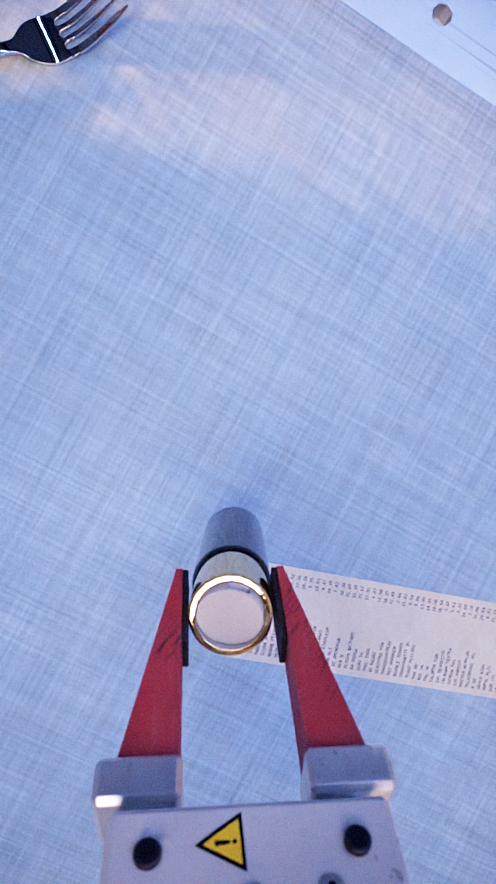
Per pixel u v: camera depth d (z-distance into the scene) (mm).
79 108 336
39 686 349
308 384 361
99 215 341
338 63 354
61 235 338
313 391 362
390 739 380
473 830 390
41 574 346
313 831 136
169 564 356
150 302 347
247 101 348
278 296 356
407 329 368
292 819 138
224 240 350
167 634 193
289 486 363
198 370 352
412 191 364
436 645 380
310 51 352
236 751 367
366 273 363
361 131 358
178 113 344
